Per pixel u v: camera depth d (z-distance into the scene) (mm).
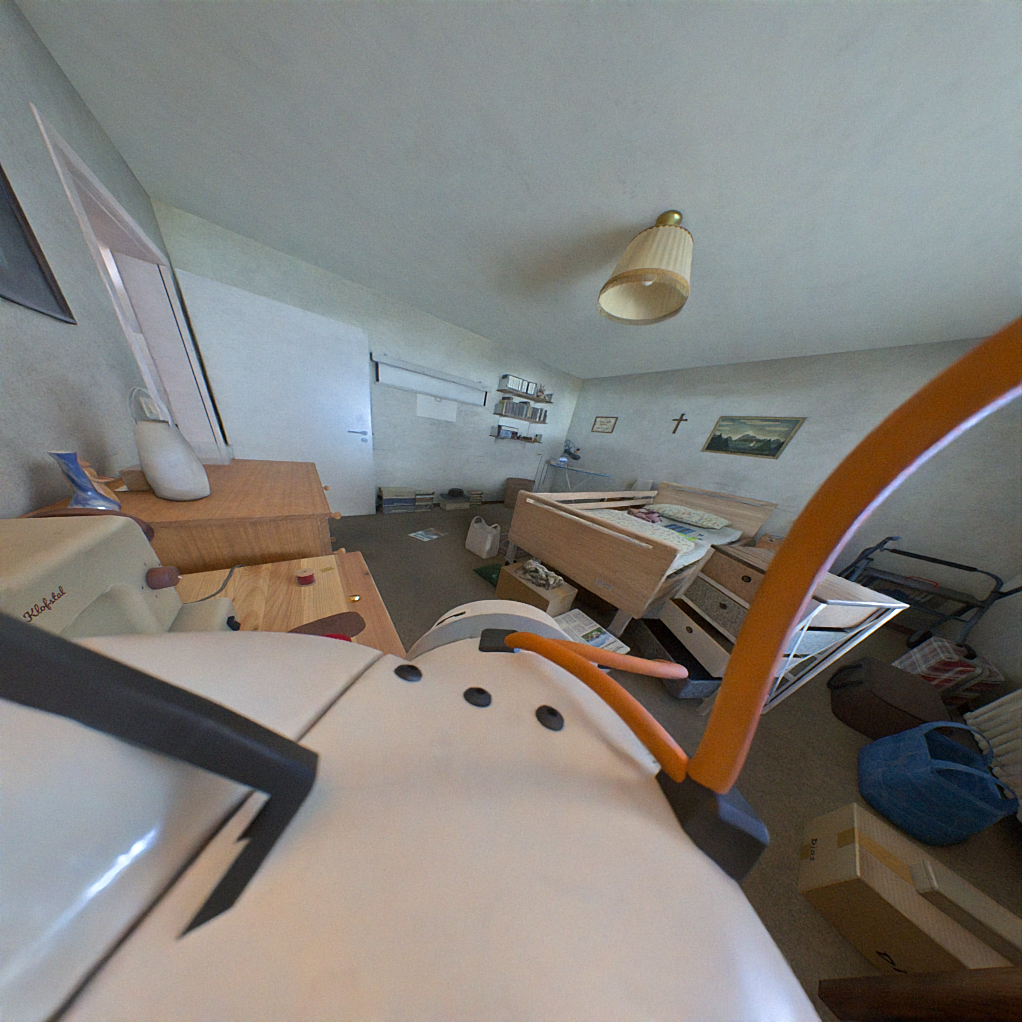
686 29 580
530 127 802
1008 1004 333
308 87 782
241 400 1723
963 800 663
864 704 1005
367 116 835
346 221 1297
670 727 940
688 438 2681
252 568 556
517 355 2853
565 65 661
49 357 610
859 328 1567
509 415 2939
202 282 1423
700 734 930
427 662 71
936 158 739
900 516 1772
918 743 791
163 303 1408
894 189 828
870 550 1598
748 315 1596
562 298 1699
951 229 925
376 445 2497
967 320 1369
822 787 821
